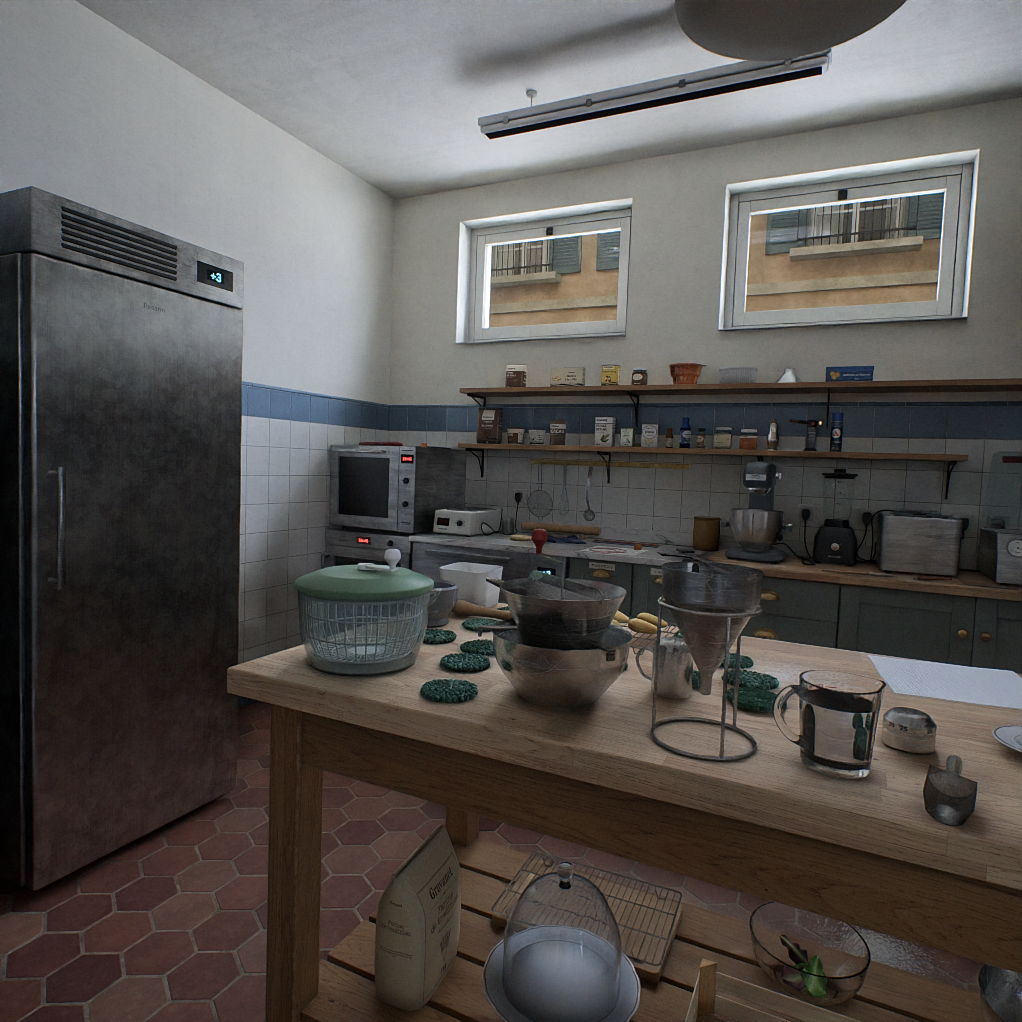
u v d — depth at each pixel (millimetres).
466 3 2506
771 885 925
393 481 3793
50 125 2521
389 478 3804
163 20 2671
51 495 1900
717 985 1342
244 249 3355
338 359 4021
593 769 967
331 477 3984
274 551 3646
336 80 3049
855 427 3300
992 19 2485
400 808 2548
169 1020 1557
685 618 976
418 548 3695
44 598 1899
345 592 1216
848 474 3061
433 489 3908
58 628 1938
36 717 1900
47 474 1887
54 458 1901
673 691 1196
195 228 3099
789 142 3385
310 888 1331
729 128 3342
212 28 2710
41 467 1872
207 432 2353
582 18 2565
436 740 1081
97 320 1987
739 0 1339
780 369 3441
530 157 3737
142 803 2212
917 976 1482
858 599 2778
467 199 4183
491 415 3979
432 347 4331
